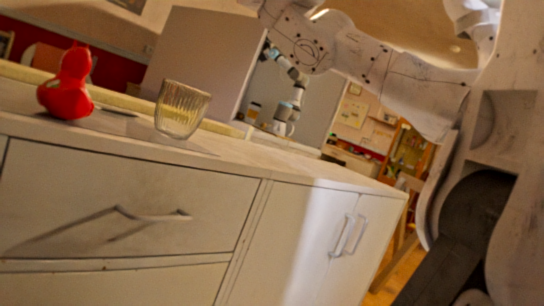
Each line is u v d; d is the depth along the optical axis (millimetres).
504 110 483
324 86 3071
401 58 599
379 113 6861
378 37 4968
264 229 814
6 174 396
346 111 7182
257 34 2225
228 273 770
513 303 358
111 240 537
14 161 399
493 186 448
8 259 425
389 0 3597
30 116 419
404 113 623
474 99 518
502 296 362
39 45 2269
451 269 447
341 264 1196
